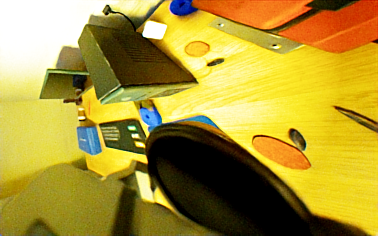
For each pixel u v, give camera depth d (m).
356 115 0.164
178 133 0.076
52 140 1.192
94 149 0.702
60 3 0.425
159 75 0.289
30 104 1.378
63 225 0.052
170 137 0.077
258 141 0.229
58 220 0.054
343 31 0.143
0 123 1.167
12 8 0.410
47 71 0.447
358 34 0.140
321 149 0.182
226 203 0.057
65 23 0.507
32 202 0.063
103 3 0.445
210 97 0.299
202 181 0.064
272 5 0.166
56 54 0.692
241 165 0.055
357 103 0.164
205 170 0.064
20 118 1.248
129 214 0.051
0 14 0.421
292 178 0.200
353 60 0.167
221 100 0.281
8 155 1.023
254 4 0.180
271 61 0.225
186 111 0.343
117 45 0.348
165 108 0.397
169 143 0.078
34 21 0.471
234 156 0.058
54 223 0.053
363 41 0.143
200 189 0.064
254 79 0.241
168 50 0.400
